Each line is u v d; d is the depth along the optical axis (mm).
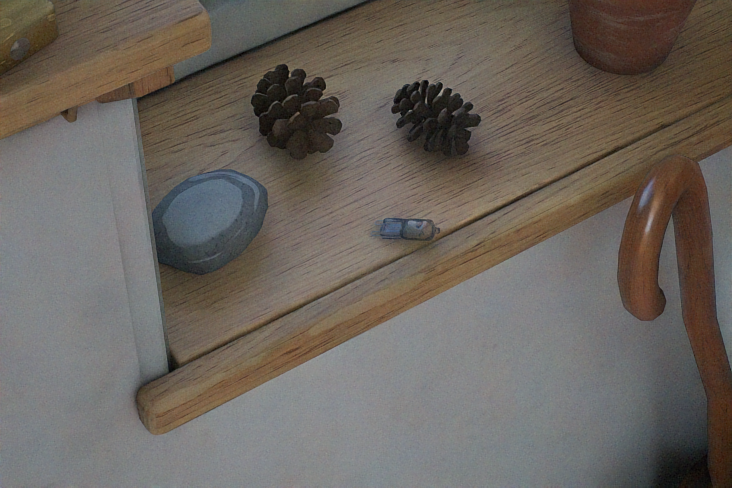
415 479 1162
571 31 1073
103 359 850
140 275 821
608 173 988
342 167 988
